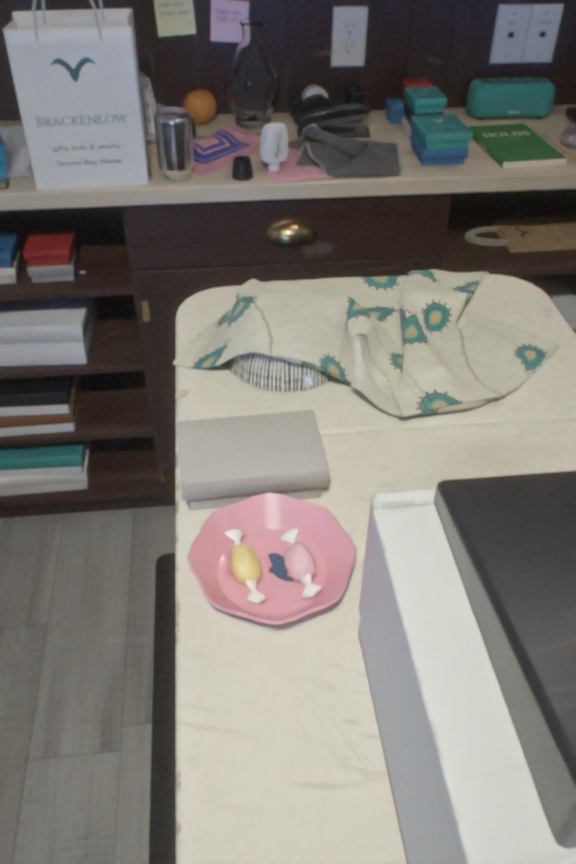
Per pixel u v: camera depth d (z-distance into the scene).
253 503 0.496
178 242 1.455
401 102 1.617
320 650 0.434
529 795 0.268
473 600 0.323
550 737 0.252
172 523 1.962
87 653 1.668
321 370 0.603
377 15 1.574
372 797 0.371
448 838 0.274
